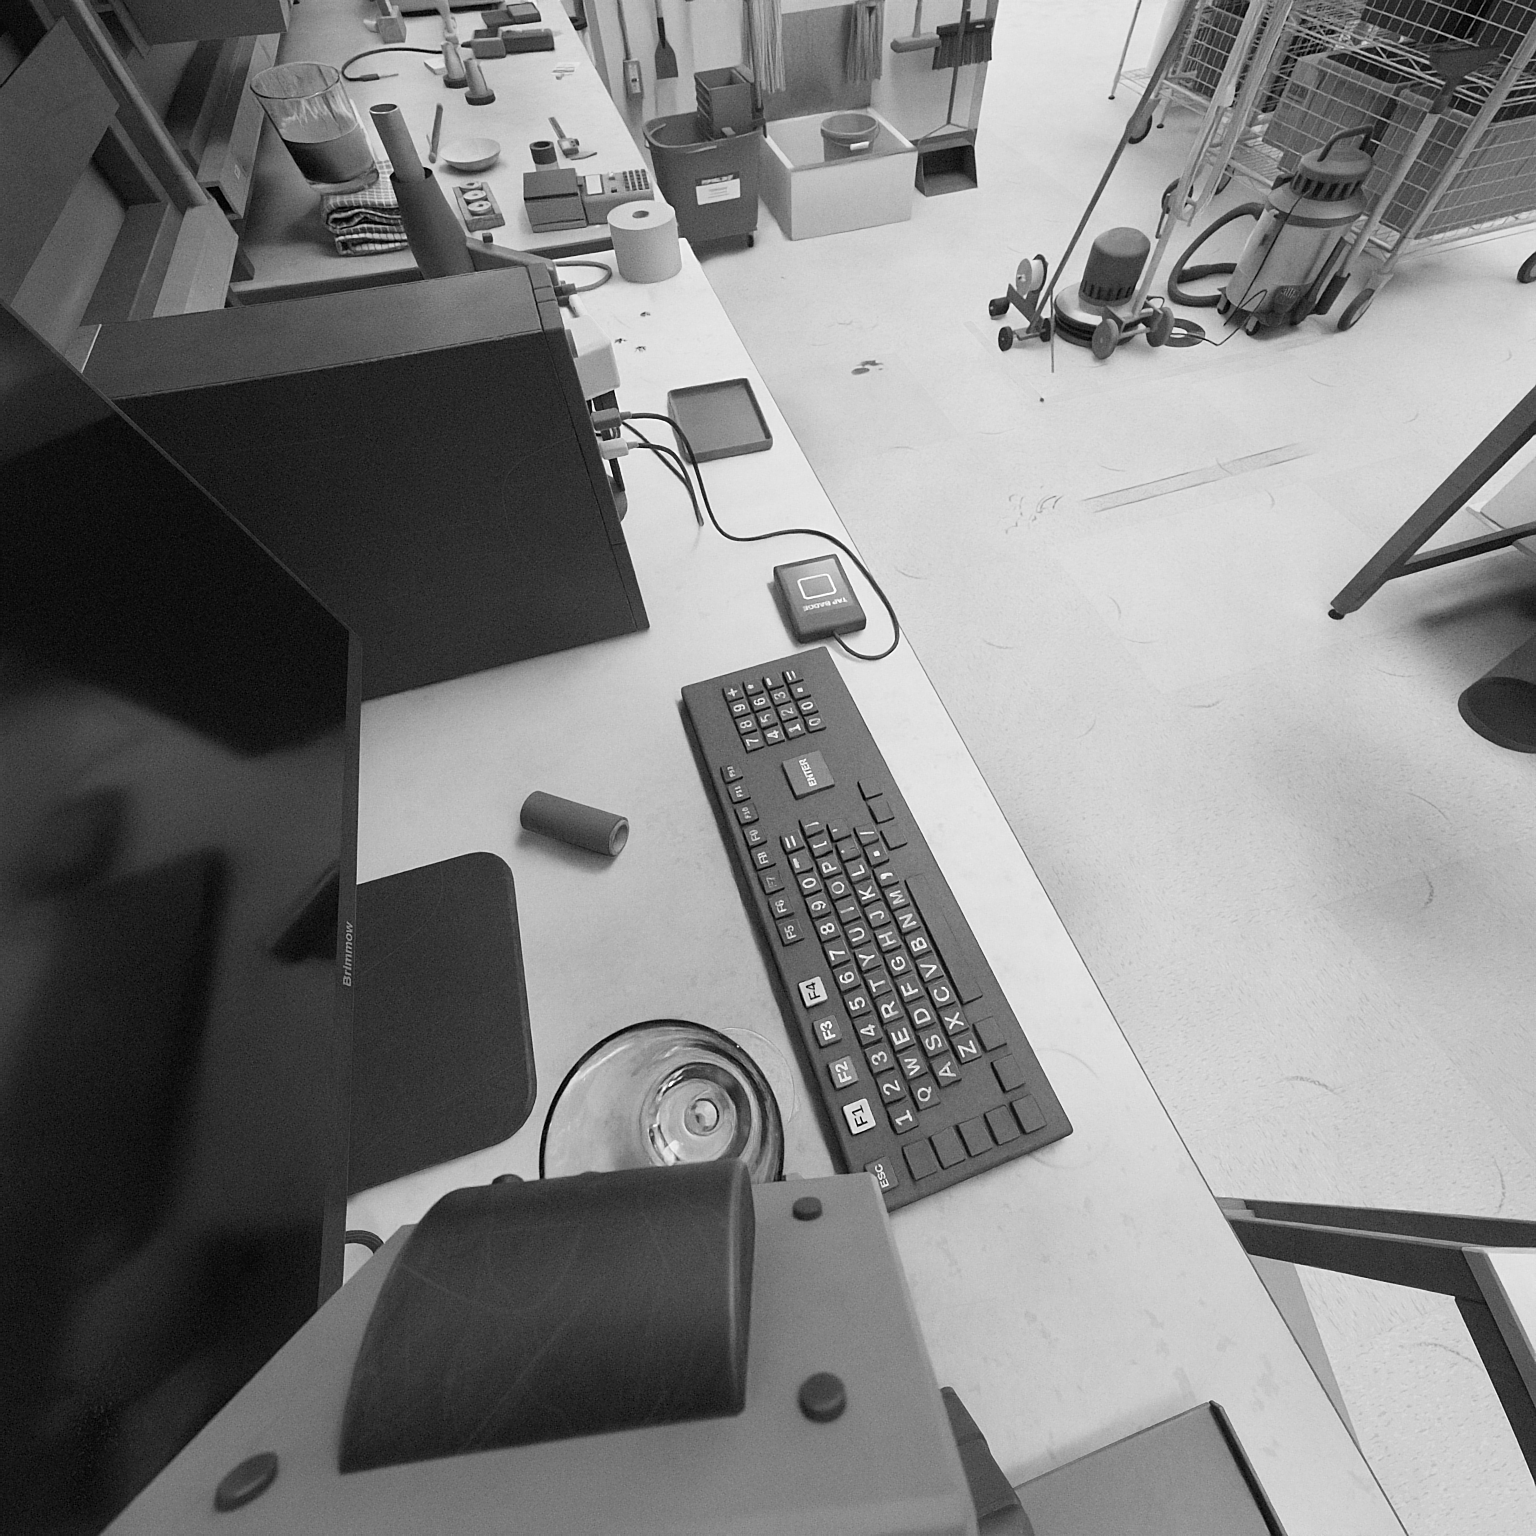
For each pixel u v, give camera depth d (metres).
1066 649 1.816
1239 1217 0.604
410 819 0.567
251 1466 0.088
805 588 0.666
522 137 1.393
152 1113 0.256
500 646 0.627
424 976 0.485
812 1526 0.075
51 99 0.703
